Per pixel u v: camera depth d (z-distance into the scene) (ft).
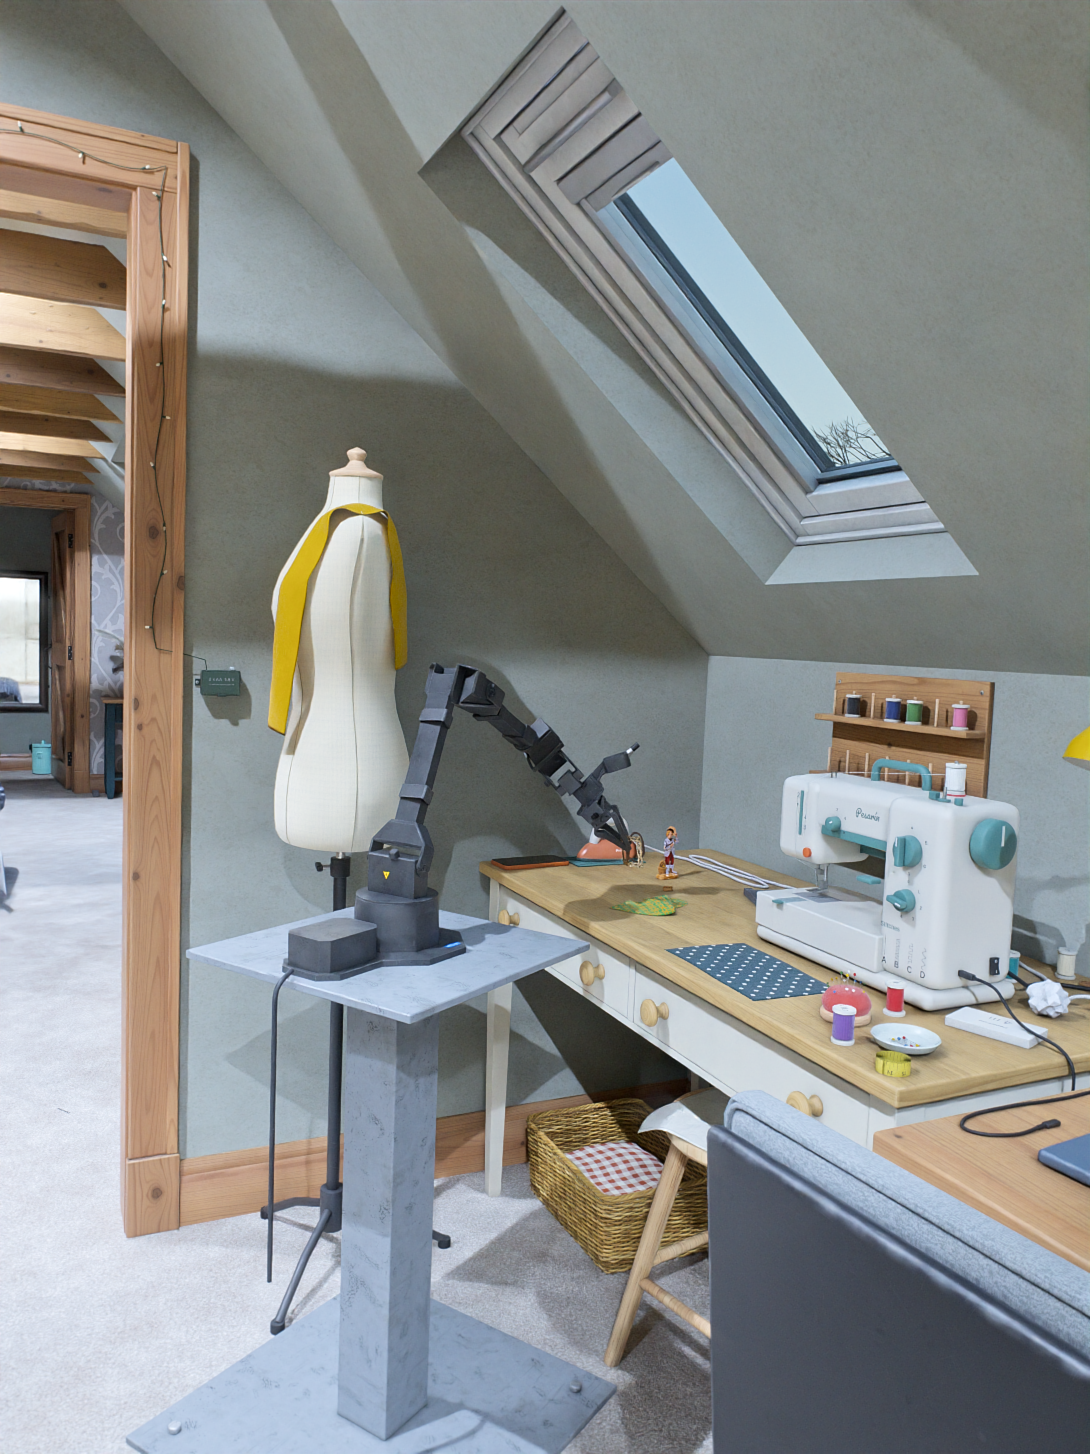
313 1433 5.429
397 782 6.422
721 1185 2.596
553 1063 8.502
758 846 8.171
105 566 25.256
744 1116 2.654
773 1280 2.459
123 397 14.896
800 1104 4.463
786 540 7.190
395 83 5.413
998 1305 1.952
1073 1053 4.453
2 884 14.705
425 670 7.765
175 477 6.856
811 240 4.442
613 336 6.518
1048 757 5.838
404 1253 5.408
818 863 5.721
